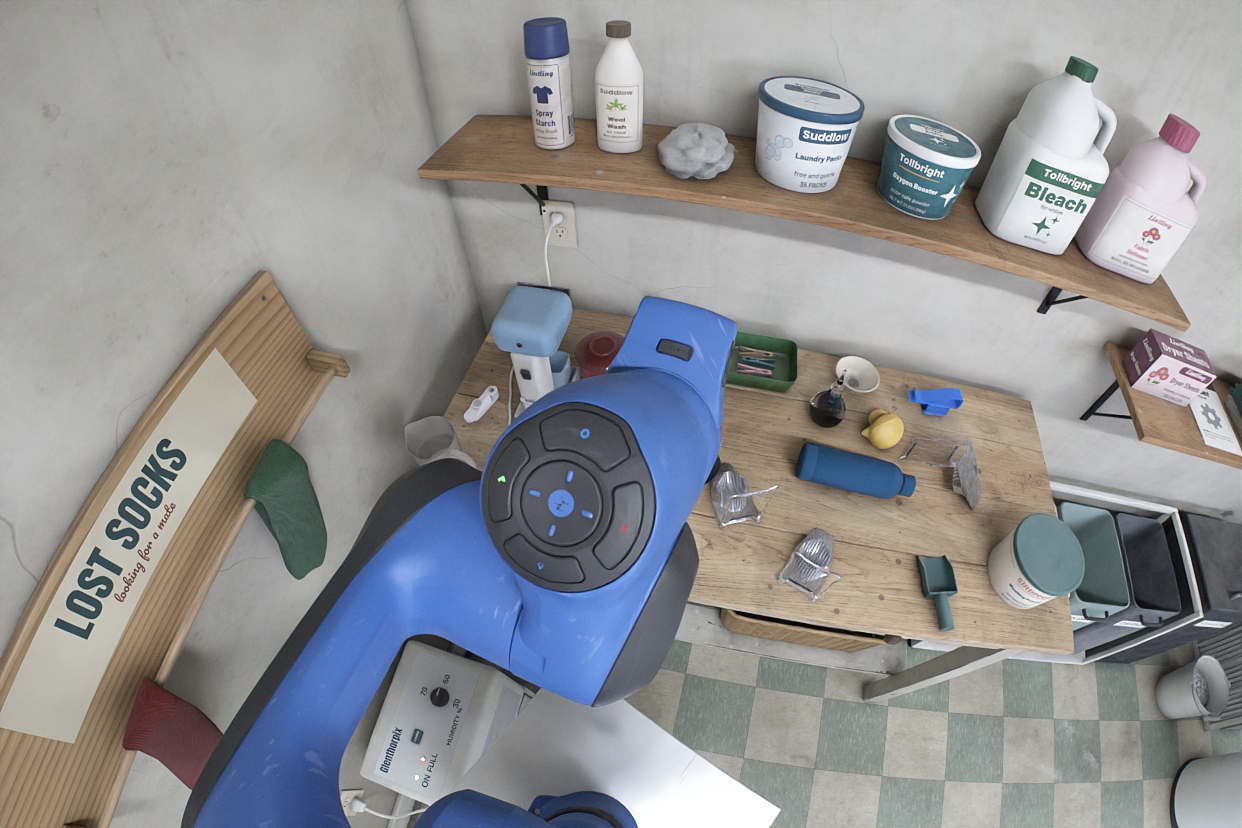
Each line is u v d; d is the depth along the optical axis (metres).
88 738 0.373
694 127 0.726
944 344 1.054
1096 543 1.289
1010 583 0.773
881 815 1.281
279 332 0.653
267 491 0.606
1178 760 1.208
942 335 1.037
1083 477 1.258
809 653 1.399
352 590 0.228
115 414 0.432
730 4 0.647
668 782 0.641
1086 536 1.344
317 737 0.175
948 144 0.620
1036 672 1.496
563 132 0.760
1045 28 0.524
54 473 0.362
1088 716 1.375
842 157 0.671
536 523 0.193
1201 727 1.258
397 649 0.254
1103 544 1.256
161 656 0.494
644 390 0.229
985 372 1.079
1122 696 1.395
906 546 0.878
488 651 0.251
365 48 0.671
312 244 0.699
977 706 1.452
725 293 1.111
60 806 0.317
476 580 0.246
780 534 0.899
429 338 1.113
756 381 1.062
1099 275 0.640
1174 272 0.720
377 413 0.971
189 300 0.507
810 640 1.338
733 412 1.052
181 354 0.512
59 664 0.349
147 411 0.469
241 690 0.661
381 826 1.143
